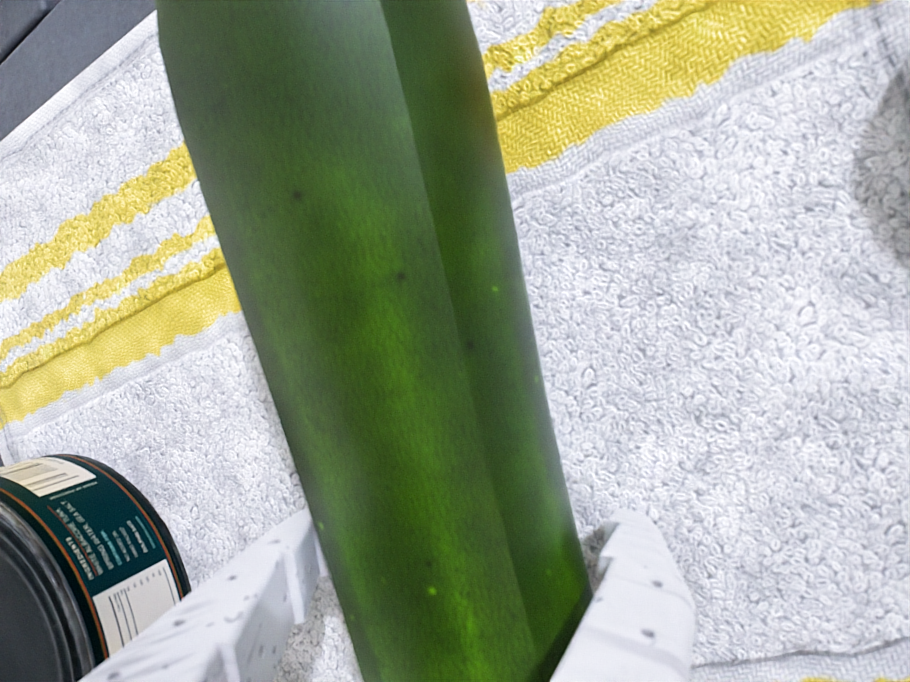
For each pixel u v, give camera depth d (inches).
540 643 3.55
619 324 4.53
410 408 3.39
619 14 4.31
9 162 7.15
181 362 6.36
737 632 4.41
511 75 4.66
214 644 3.22
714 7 4.07
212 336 6.15
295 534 4.15
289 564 3.99
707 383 4.32
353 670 5.87
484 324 3.51
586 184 4.52
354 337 3.35
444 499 3.46
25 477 6.30
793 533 4.20
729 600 4.41
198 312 6.20
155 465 6.68
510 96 4.68
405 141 3.15
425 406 3.41
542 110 4.59
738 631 4.41
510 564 3.52
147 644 3.24
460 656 3.49
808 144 3.93
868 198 3.83
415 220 3.24
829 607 4.16
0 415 7.72
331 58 2.99
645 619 3.20
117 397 6.81
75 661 5.65
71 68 6.79
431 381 3.40
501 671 3.48
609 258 4.51
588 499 4.76
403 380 3.37
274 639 3.78
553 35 4.50
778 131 3.99
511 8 4.61
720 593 4.43
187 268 6.19
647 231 4.38
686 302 4.32
